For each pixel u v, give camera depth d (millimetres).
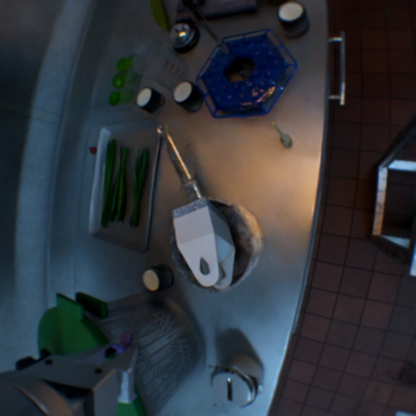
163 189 570
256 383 386
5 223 558
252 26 472
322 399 1124
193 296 519
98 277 685
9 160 549
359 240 1114
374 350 1025
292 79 429
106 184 658
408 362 928
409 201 998
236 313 468
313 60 409
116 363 183
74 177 716
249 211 454
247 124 473
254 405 434
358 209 1124
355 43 1121
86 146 738
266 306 439
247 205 468
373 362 1019
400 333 970
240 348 459
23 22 489
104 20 685
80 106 690
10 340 571
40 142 620
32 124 588
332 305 1158
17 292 597
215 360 485
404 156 1013
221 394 402
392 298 1010
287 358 1250
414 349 923
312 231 410
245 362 420
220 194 497
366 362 1037
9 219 568
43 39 552
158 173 579
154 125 582
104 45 712
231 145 489
